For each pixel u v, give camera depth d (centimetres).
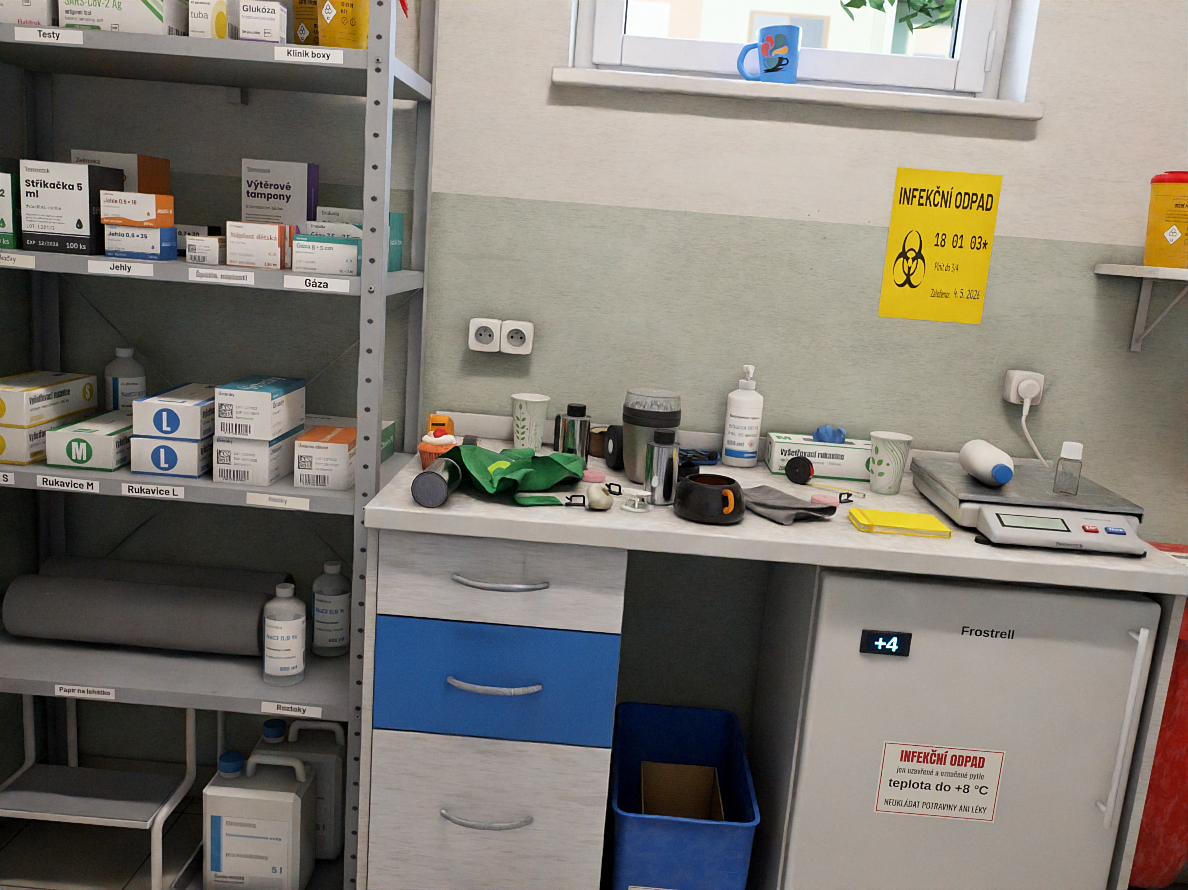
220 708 189.8
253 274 173.5
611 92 207.0
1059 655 167.2
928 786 172.5
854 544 162.2
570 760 172.8
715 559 225.9
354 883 195.9
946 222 209.8
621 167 209.8
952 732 170.5
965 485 179.8
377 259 172.1
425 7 201.5
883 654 167.7
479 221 212.9
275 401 183.0
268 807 199.6
